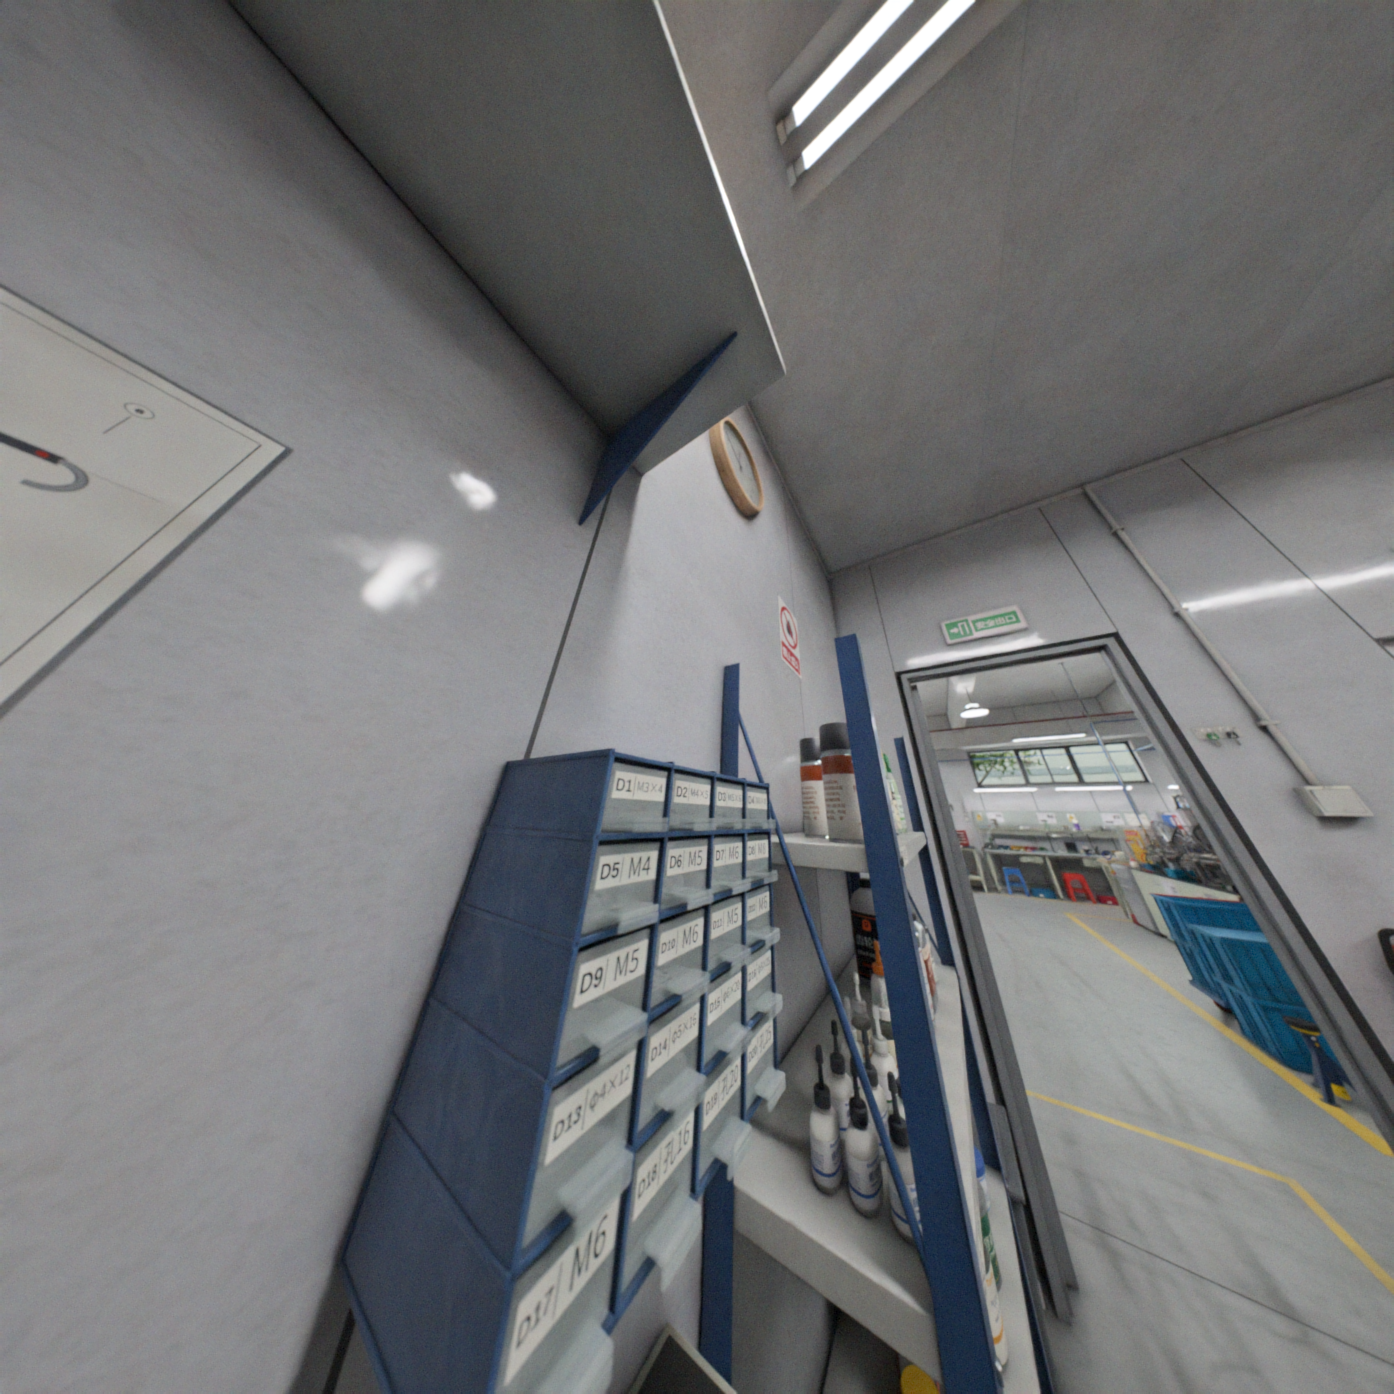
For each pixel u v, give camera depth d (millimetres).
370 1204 181
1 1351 119
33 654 147
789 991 650
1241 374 1307
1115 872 4873
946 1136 307
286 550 218
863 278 1097
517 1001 184
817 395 1402
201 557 190
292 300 247
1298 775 1059
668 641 560
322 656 221
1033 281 1095
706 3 731
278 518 218
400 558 269
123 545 171
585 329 419
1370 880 931
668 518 649
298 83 281
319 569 229
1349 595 1149
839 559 2282
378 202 315
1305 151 875
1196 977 2553
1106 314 1162
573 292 389
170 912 161
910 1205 304
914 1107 324
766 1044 310
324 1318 172
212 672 185
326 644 224
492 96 284
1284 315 1155
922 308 1158
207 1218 153
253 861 183
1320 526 1249
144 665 169
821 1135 383
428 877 242
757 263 1072
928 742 1735
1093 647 1464
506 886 230
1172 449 1571
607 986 192
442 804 258
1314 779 1028
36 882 139
